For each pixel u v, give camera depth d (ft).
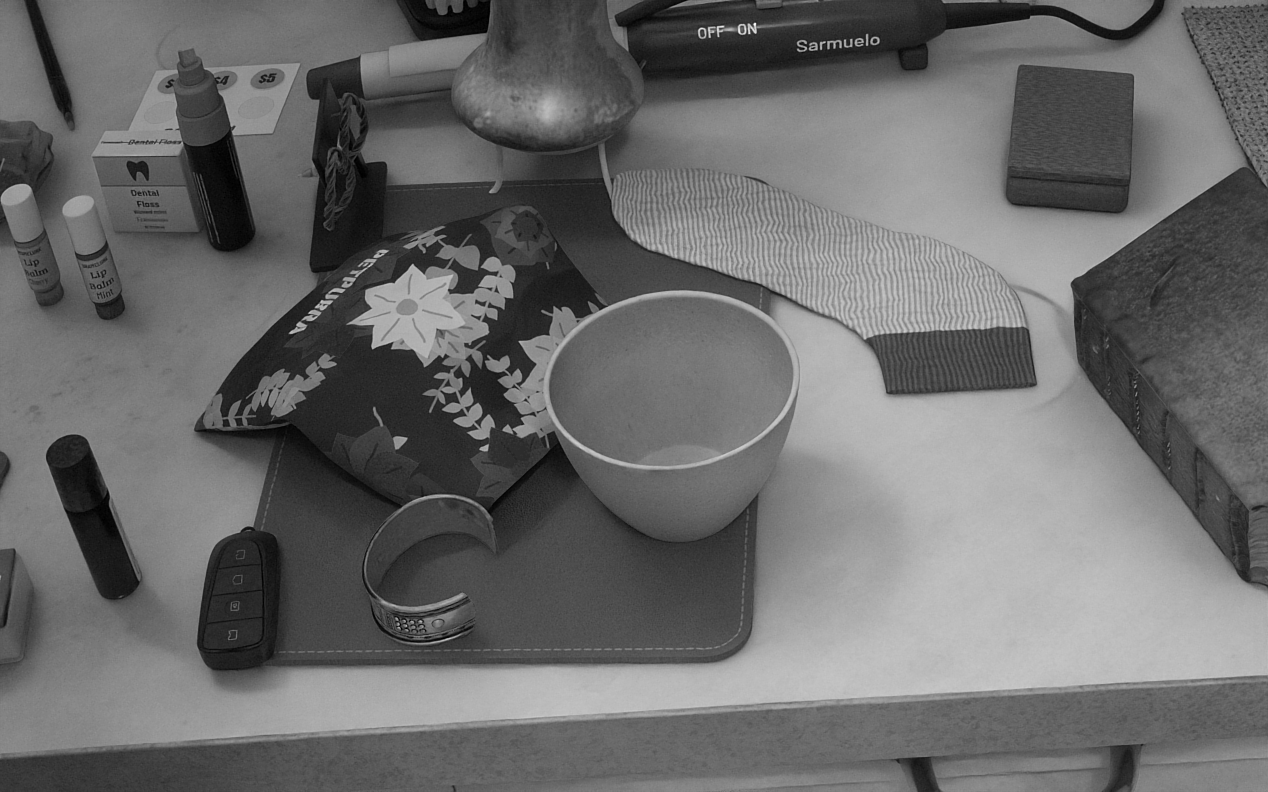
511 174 3.266
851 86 3.424
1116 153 3.212
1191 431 2.737
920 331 3.061
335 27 3.507
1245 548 2.762
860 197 3.253
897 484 2.900
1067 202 3.234
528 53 2.962
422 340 2.796
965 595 2.790
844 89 3.419
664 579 2.767
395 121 3.345
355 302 2.839
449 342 2.811
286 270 3.123
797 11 3.327
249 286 3.101
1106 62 3.494
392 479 2.760
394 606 2.627
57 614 2.716
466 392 2.799
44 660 2.670
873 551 2.828
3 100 3.390
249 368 2.839
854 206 3.240
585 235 3.160
